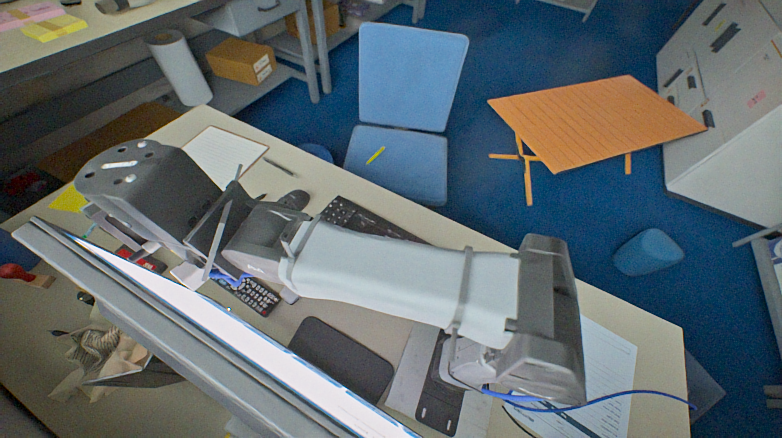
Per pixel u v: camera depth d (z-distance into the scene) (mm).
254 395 186
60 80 1419
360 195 790
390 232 708
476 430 502
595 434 521
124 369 500
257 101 2144
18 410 483
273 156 846
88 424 471
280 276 214
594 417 536
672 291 1524
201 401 501
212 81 1871
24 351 521
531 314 167
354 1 2677
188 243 214
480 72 2659
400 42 1084
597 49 3151
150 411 487
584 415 536
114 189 188
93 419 475
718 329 1424
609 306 665
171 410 490
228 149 843
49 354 522
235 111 1738
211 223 230
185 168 216
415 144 1323
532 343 155
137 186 189
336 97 2254
